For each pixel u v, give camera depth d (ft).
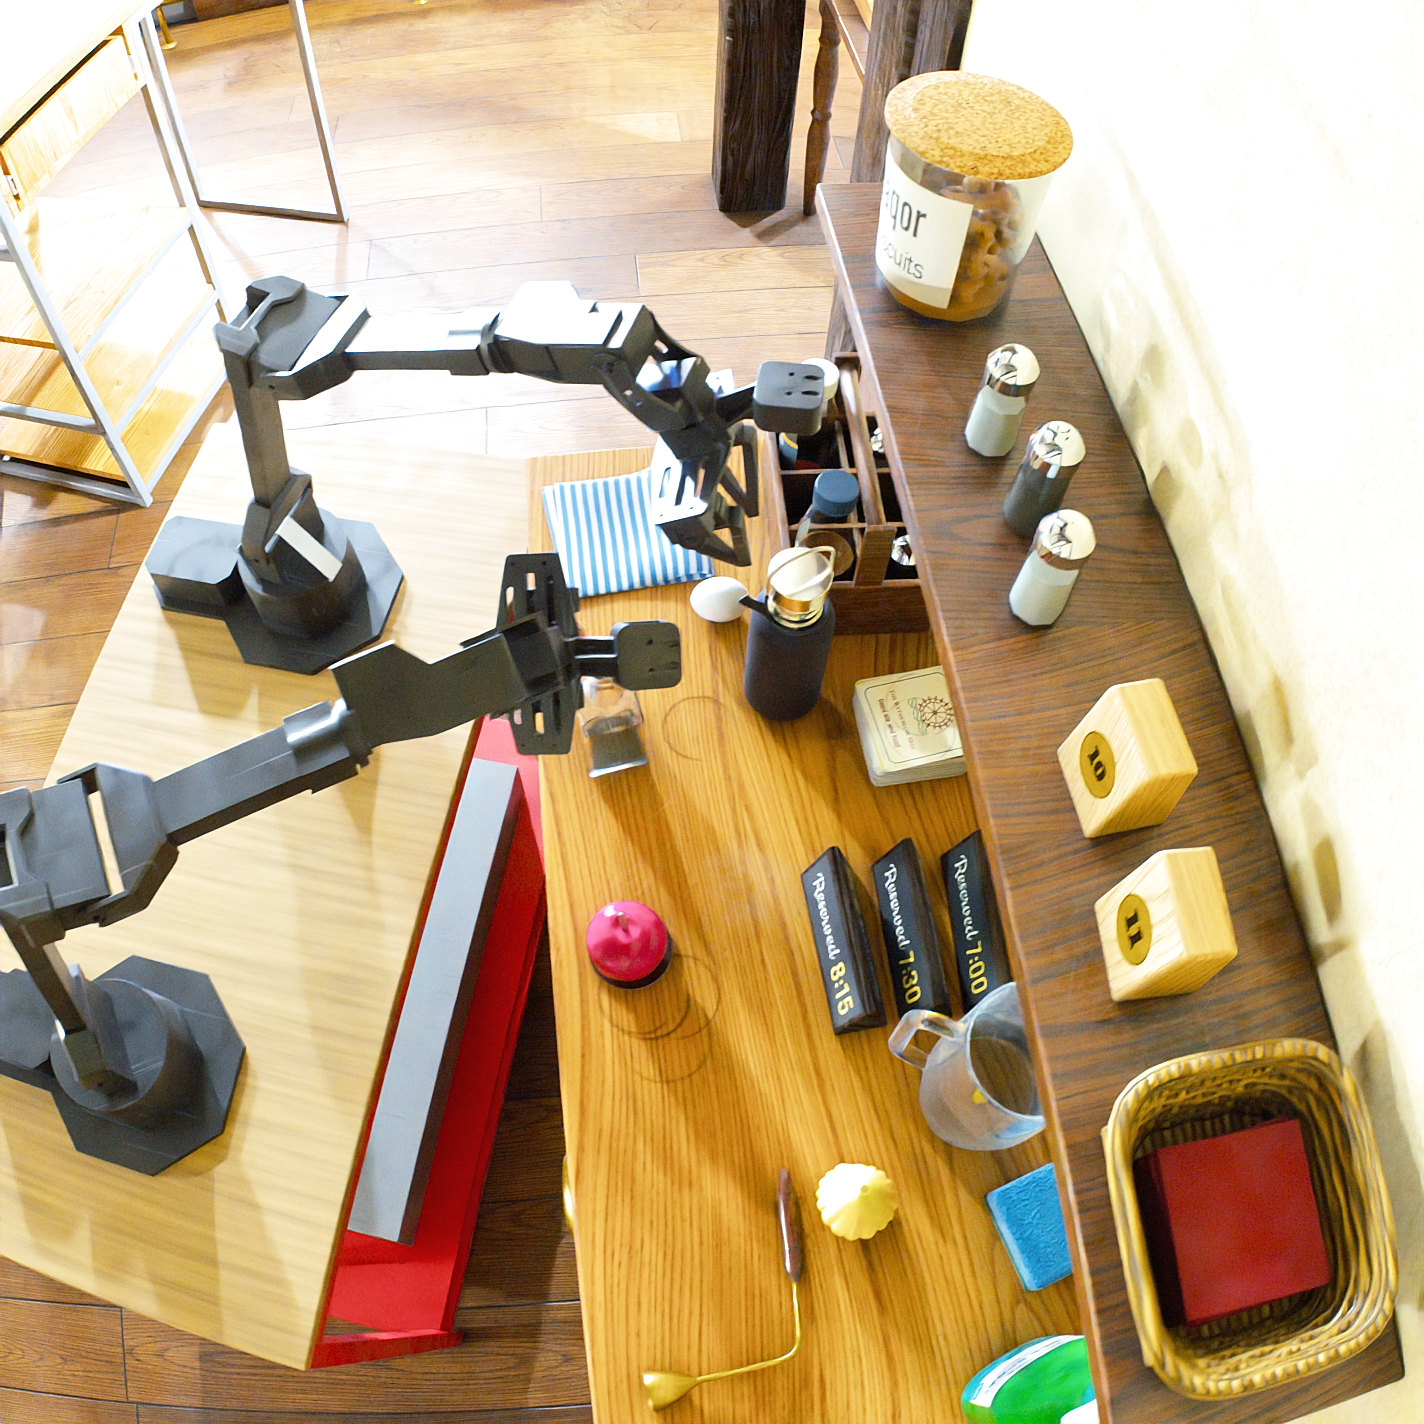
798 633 3.183
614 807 3.458
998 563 2.426
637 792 3.484
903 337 2.747
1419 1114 1.677
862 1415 2.658
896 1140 3.011
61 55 5.228
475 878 5.579
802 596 3.054
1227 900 2.073
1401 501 1.652
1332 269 1.730
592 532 3.912
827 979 3.192
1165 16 2.082
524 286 2.600
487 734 6.328
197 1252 3.004
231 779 2.275
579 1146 2.983
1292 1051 1.743
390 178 9.487
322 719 2.336
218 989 3.395
